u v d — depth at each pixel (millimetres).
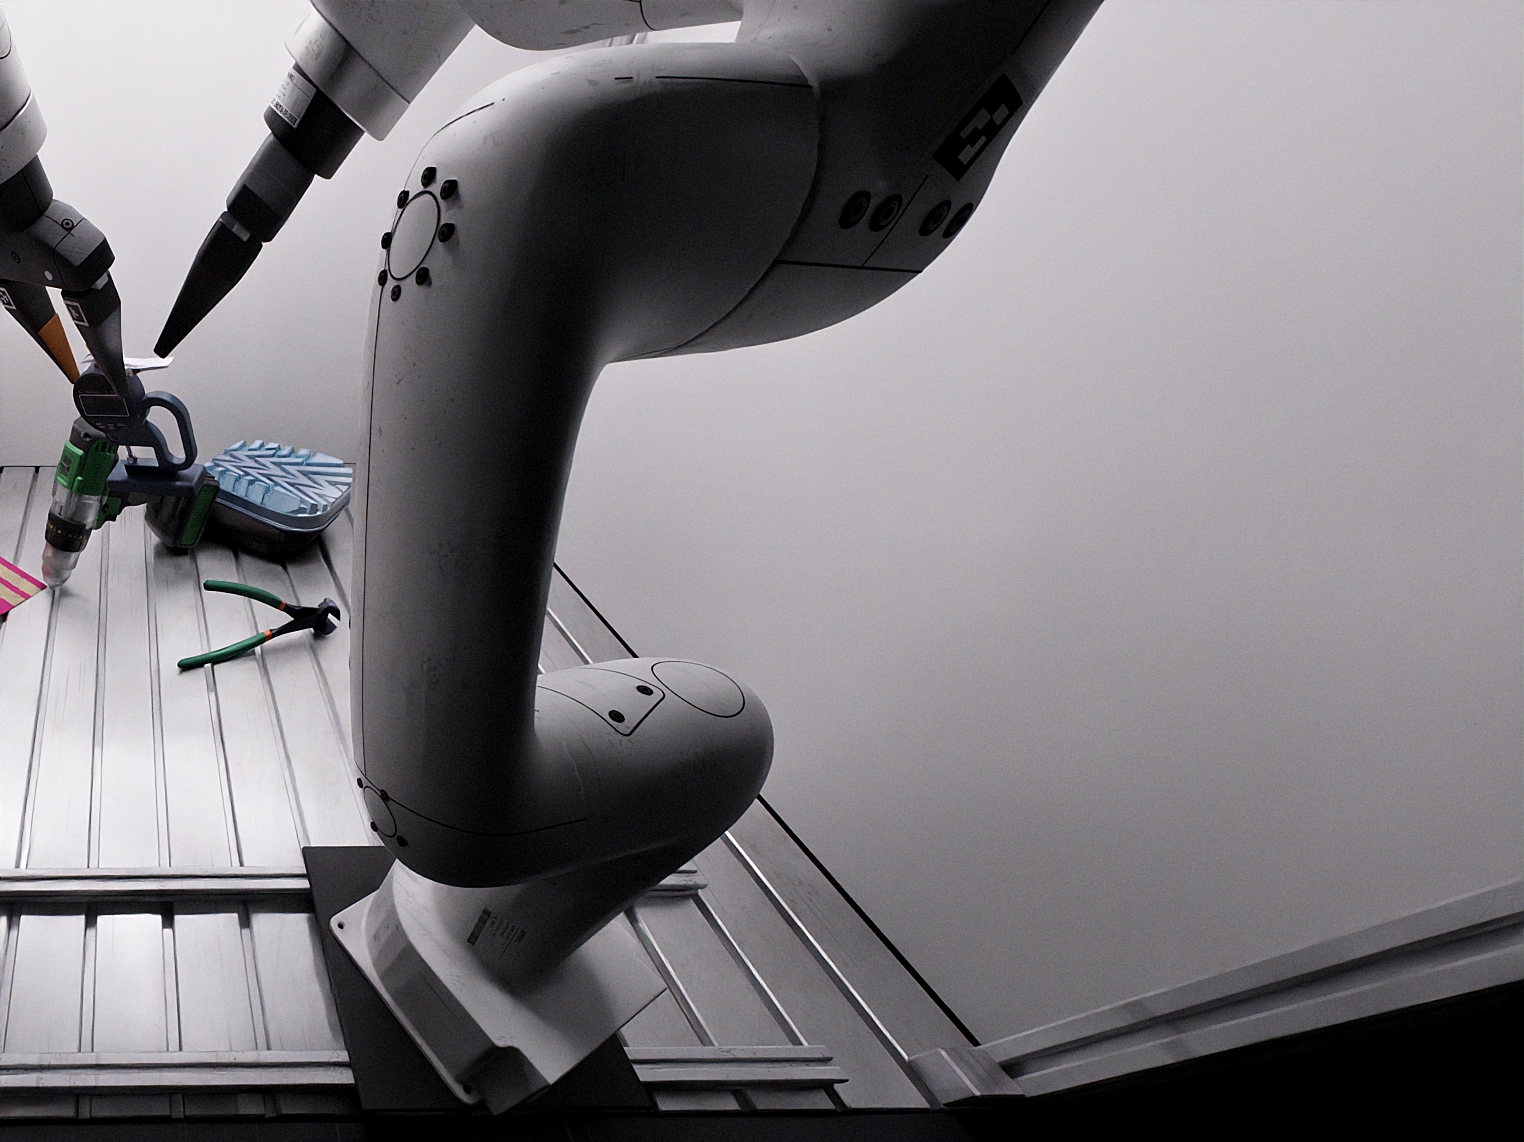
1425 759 277
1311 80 302
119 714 649
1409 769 281
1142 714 355
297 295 886
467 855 225
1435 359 274
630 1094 383
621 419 726
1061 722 385
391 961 405
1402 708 282
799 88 154
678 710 239
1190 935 339
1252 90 318
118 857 530
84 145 771
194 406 994
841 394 502
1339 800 297
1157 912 350
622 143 147
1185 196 338
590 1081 388
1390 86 283
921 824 454
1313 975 289
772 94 152
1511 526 259
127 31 702
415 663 208
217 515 848
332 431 1024
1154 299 349
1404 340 281
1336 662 297
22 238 383
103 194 804
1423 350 277
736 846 535
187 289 403
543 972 357
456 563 187
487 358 165
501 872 228
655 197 150
